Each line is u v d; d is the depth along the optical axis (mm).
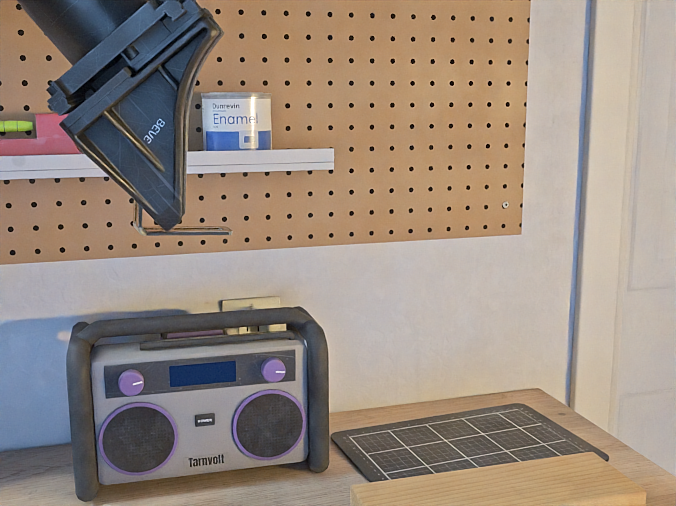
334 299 1001
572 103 1046
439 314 1047
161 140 459
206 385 805
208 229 508
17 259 859
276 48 896
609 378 1126
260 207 925
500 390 1096
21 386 910
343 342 1015
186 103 479
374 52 930
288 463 879
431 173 979
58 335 911
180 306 946
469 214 1004
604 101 1041
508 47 977
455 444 918
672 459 1404
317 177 938
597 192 1064
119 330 808
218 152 802
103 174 774
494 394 1081
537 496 726
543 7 1009
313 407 832
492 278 1060
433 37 947
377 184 961
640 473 851
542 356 1106
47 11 427
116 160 460
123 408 786
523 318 1085
